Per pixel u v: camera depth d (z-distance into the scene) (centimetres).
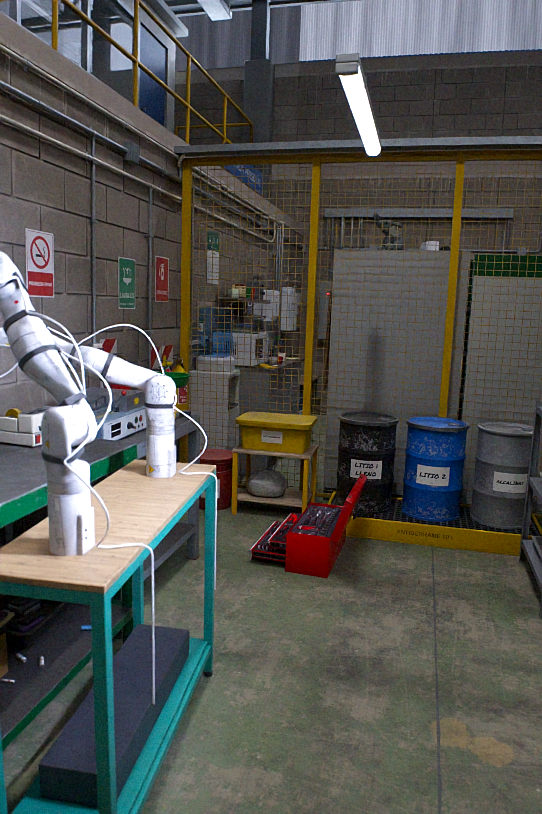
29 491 163.7
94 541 137.9
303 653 240.9
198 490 189.8
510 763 181.8
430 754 185.5
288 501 398.5
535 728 198.1
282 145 385.7
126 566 129.7
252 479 404.4
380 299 407.8
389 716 203.5
